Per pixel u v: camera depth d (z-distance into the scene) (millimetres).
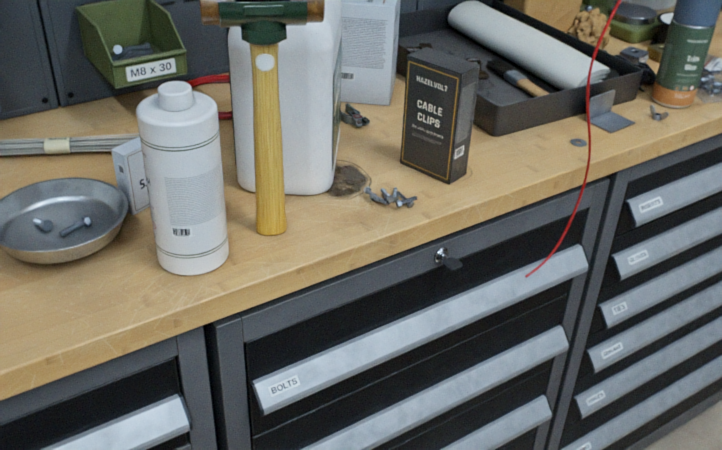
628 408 1680
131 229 939
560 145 1153
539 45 1331
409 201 992
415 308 1076
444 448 1313
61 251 838
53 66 1157
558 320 1317
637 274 1393
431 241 1036
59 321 800
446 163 1035
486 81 1328
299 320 954
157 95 809
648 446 1903
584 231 1221
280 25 787
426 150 1049
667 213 1281
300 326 962
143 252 902
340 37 1034
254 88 833
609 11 1578
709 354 1790
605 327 1364
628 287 1399
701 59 1225
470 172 1079
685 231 1385
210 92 1261
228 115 1175
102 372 823
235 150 1009
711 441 1922
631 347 1472
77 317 806
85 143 1080
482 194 1033
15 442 806
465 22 1461
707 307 1579
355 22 1171
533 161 1111
